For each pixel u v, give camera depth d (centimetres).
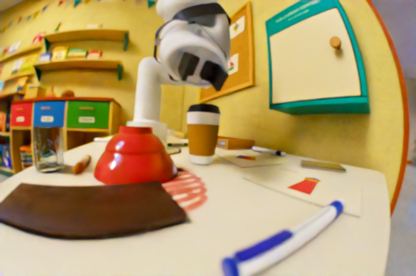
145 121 36.3
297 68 27.6
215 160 29.7
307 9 21.4
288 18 27.2
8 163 42.8
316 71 23.4
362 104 16.0
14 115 44.7
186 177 18.1
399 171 11.0
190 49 11.7
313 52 23.3
